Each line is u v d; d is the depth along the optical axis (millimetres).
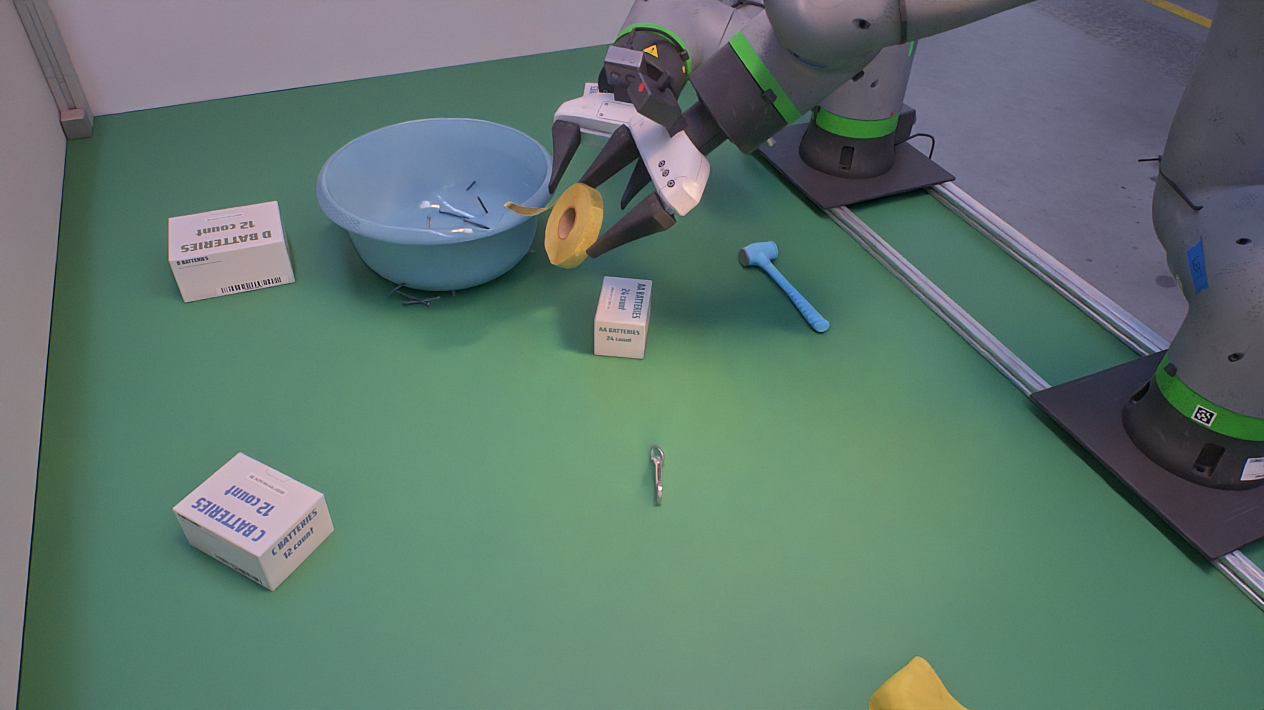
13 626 776
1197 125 910
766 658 792
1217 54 872
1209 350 868
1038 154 3041
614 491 934
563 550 875
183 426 989
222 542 819
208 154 1453
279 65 1613
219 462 950
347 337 1112
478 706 751
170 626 801
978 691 773
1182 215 947
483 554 869
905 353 1116
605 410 1025
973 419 1029
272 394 1031
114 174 1398
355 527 890
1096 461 984
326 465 951
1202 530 881
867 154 1376
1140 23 4016
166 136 1496
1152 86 3494
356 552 867
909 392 1062
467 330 1129
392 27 1651
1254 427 876
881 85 1302
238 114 1564
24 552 843
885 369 1092
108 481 927
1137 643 813
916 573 865
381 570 852
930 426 1019
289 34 1587
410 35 1674
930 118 3230
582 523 901
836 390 1061
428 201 1323
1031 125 3207
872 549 885
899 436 1005
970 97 3374
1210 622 832
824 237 1312
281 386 1042
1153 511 932
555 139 1005
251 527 818
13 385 931
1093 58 3694
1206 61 888
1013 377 1075
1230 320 840
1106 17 4063
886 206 1384
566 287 1203
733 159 1485
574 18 1783
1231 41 855
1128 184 2899
